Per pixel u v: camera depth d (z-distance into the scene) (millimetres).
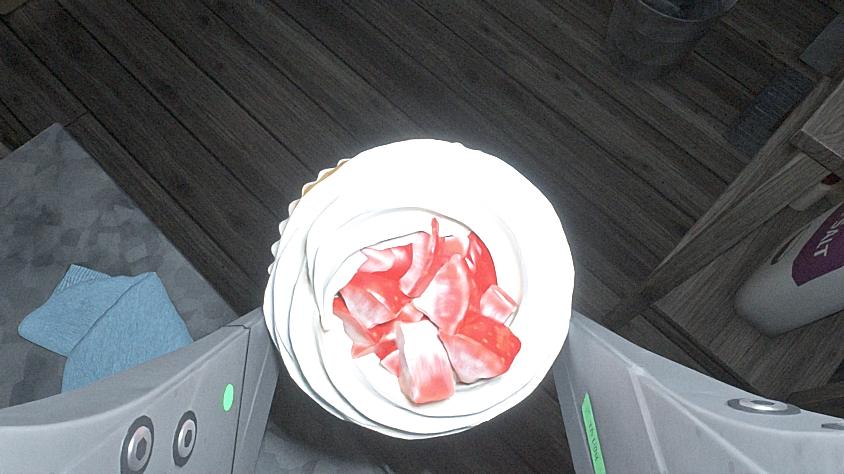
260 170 1498
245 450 121
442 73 1622
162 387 85
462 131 1554
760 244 1193
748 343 1117
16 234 503
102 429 70
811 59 1645
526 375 122
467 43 1672
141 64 1609
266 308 128
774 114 1595
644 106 1597
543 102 1603
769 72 1648
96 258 497
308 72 1613
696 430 75
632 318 1250
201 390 96
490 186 115
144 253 499
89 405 75
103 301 467
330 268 109
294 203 131
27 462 57
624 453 100
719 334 1122
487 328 113
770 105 1605
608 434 107
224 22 1686
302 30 1665
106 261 496
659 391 86
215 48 1635
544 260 116
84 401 77
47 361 464
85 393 81
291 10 1690
